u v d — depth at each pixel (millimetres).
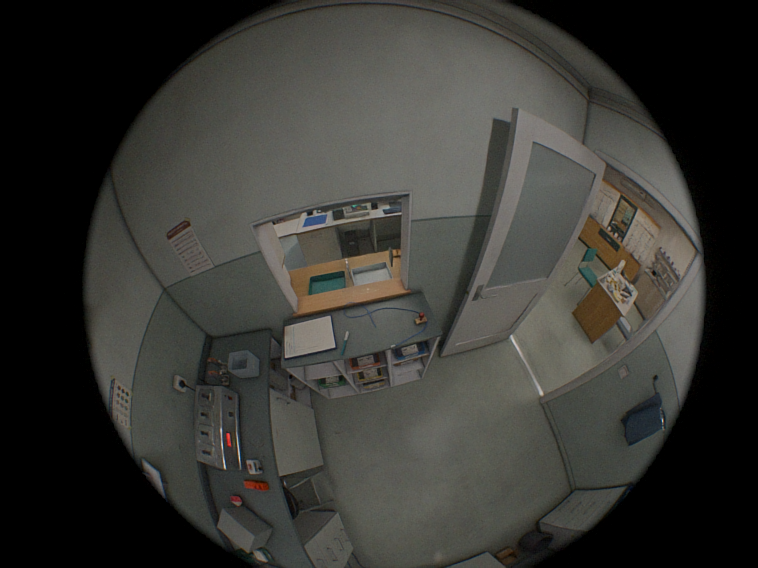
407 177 702
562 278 2713
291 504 522
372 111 473
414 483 1075
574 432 909
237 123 333
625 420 398
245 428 665
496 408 1500
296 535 270
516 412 1435
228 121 308
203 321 894
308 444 1063
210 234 579
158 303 534
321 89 362
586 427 789
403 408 1578
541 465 960
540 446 1116
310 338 997
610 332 1844
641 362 424
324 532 458
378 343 1000
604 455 441
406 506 908
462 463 1173
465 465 1154
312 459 994
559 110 447
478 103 481
